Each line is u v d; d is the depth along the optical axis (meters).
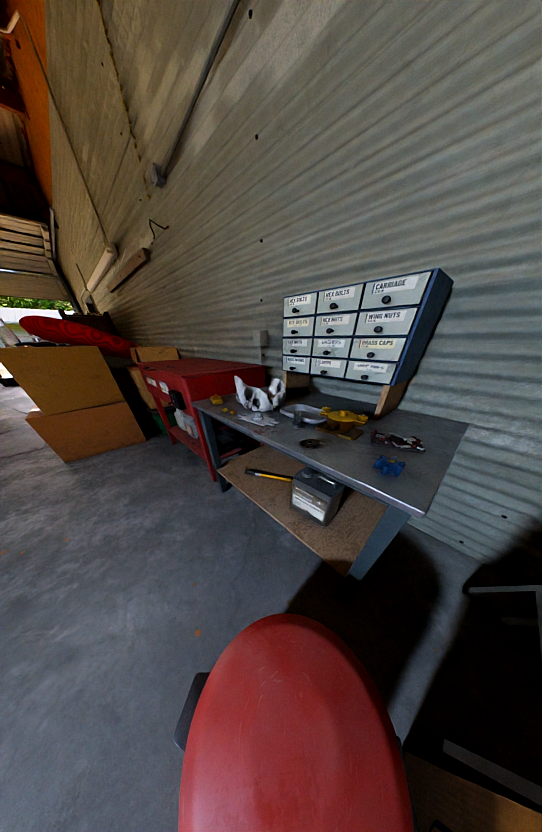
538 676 0.537
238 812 0.230
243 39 0.625
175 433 1.544
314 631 0.378
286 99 0.624
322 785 0.241
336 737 0.271
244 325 1.183
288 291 0.900
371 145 0.540
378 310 0.509
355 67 0.505
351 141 0.555
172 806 0.391
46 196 3.051
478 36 0.385
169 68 0.824
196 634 0.618
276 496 0.879
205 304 1.376
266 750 0.262
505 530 0.701
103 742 0.454
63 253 3.923
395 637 0.609
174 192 1.117
